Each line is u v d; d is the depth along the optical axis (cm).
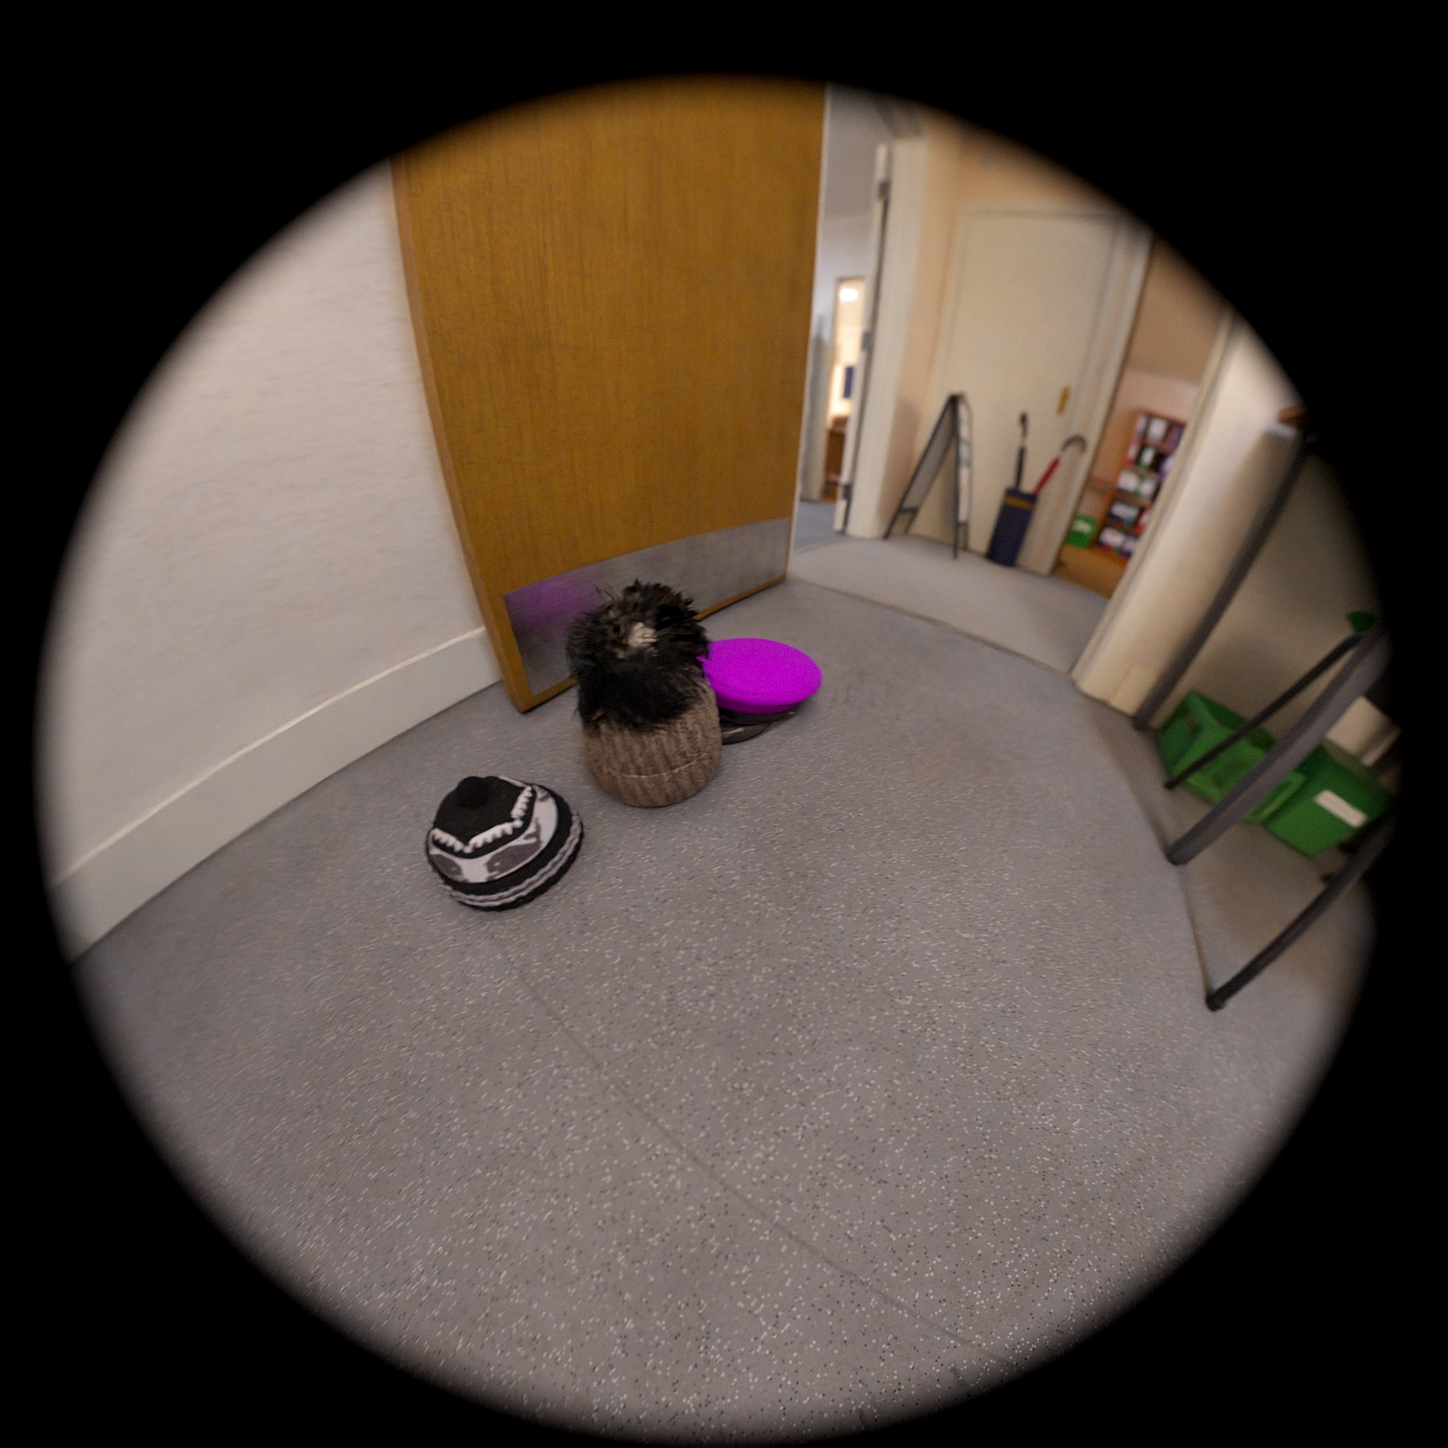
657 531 70.3
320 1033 25.7
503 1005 31.4
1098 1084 23.8
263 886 36.2
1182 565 52.2
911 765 57.8
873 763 58.0
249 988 26.7
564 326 36.4
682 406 58.9
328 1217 14.7
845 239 177.3
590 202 26.8
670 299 44.2
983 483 186.3
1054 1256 14.4
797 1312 14.7
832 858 45.3
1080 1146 20.3
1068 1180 18.5
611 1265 16.9
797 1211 20.2
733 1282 16.4
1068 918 37.6
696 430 64.5
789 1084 27.7
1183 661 55.8
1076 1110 22.6
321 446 32.7
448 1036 28.4
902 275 106.2
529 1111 24.9
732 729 60.2
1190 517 46.0
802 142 35.8
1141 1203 15.1
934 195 84.3
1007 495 168.4
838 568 141.5
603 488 56.2
